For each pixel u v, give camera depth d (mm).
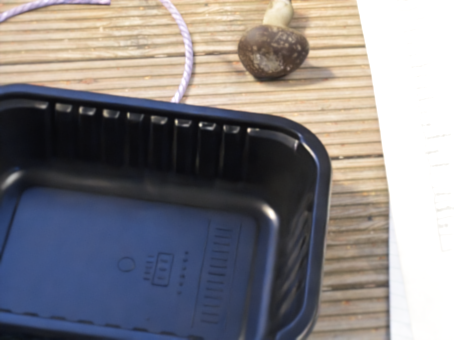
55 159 605
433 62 654
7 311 506
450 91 634
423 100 636
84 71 654
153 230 584
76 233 581
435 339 547
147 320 550
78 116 587
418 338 546
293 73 659
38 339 534
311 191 555
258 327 550
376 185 608
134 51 666
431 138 619
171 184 601
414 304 559
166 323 549
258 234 585
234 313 554
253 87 651
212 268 570
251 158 586
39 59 659
